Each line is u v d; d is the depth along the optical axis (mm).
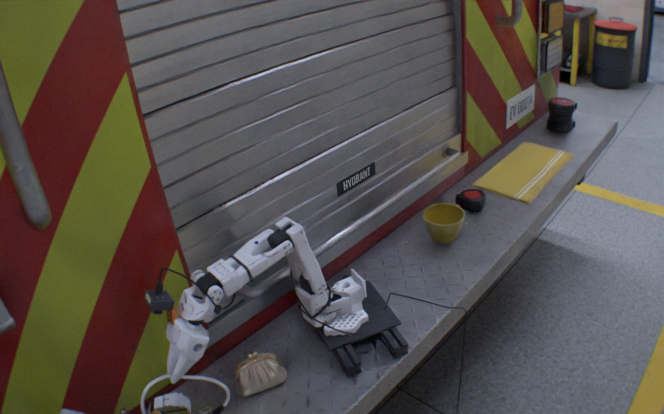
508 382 1436
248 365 801
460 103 1358
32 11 507
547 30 1592
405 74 1148
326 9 921
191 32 722
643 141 2833
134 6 640
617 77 3678
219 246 870
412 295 1027
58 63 555
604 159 2665
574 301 1707
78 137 606
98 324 700
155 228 739
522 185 1378
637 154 2684
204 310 688
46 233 604
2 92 449
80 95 592
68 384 678
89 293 677
